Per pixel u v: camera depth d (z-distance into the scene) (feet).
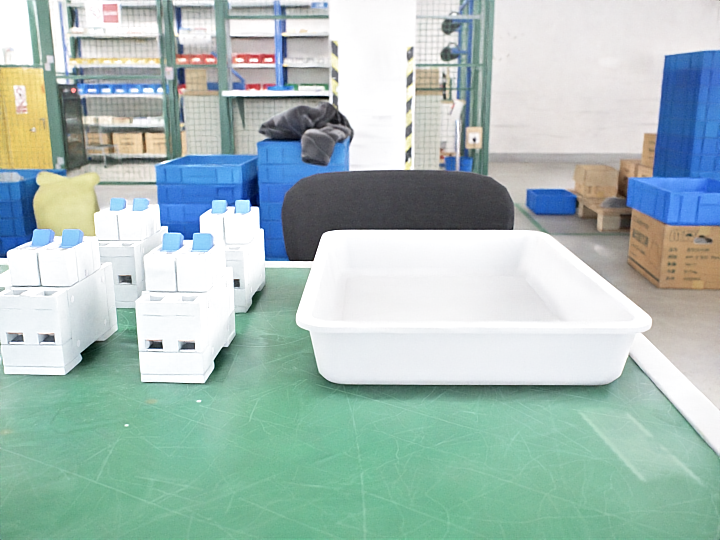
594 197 17.465
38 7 20.305
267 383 1.296
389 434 1.104
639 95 29.653
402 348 1.239
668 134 14.026
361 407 1.198
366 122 14.027
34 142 23.759
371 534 0.855
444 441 1.082
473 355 1.243
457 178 3.733
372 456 1.038
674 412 1.179
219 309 1.400
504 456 1.037
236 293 1.695
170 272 1.307
